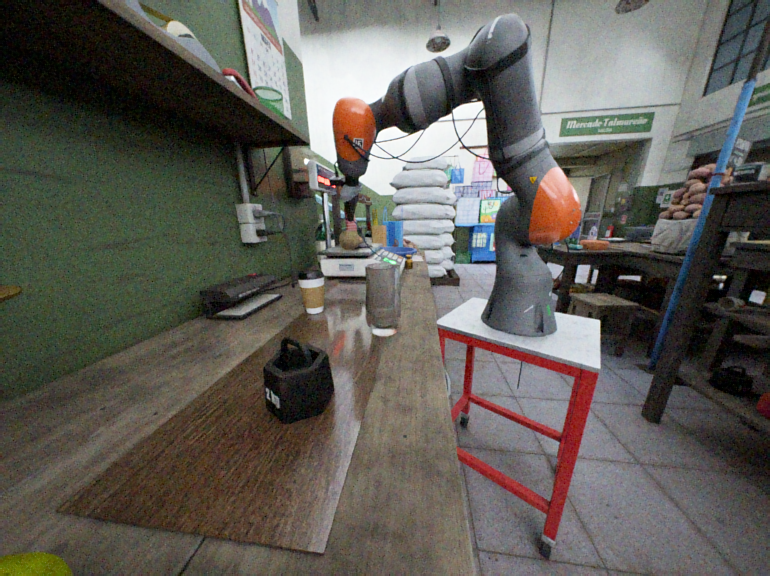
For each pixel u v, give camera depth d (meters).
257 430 0.279
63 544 0.186
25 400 0.342
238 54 0.764
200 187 0.640
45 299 0.378
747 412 1.006
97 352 0.440
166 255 0.557
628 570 0.780
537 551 0.829
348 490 0.218
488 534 0.876
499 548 0.839
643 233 2.622
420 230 3.899
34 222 0.366
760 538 0.850
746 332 1.772
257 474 0.230
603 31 5.647
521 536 0.869
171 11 0.559
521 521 0.912
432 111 0.630
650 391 1.328
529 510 0.946
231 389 0.349
